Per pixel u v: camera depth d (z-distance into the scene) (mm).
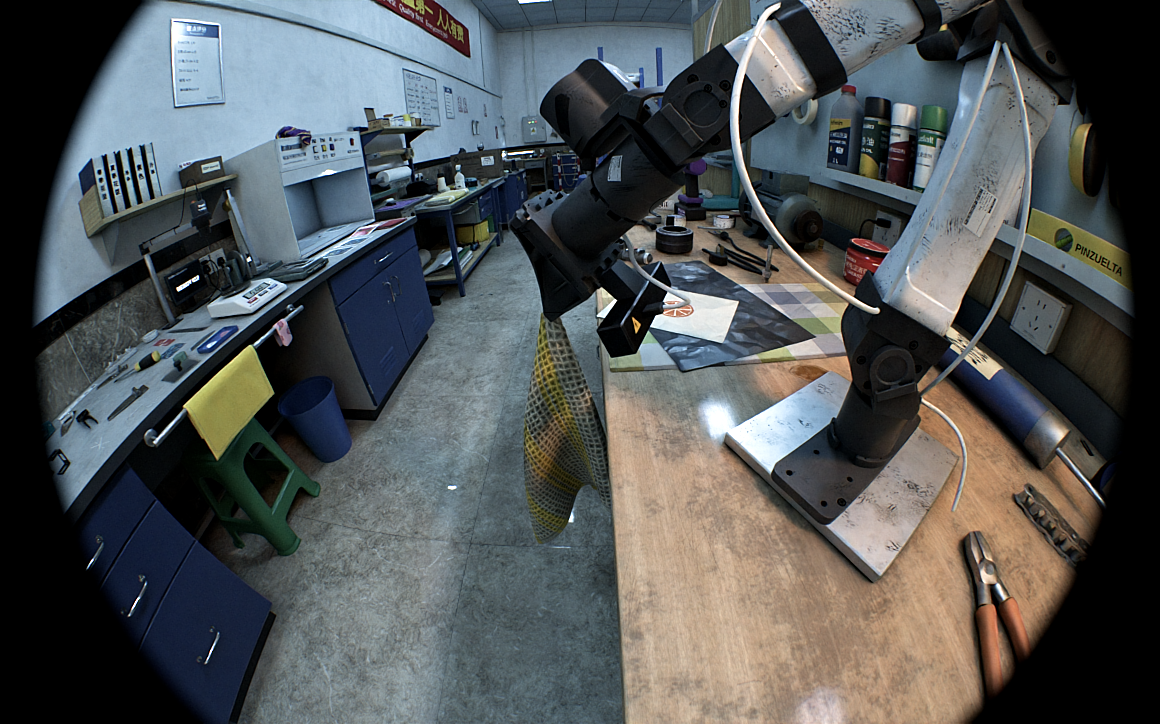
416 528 1105
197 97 864
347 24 1842
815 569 204
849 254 637
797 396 355
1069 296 236
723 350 466
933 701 86
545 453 477
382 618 798
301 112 1636
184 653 309
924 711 83
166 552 394
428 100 3502
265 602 646
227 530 863
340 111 2031
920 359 194
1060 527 118
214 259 1123
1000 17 72
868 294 221
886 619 152
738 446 309
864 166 628
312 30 1509
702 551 235
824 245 894
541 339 413
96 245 531
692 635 180
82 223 452
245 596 584
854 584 184
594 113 238
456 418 1621
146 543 348
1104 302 165
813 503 231
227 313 835
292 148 1166
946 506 211
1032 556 128
